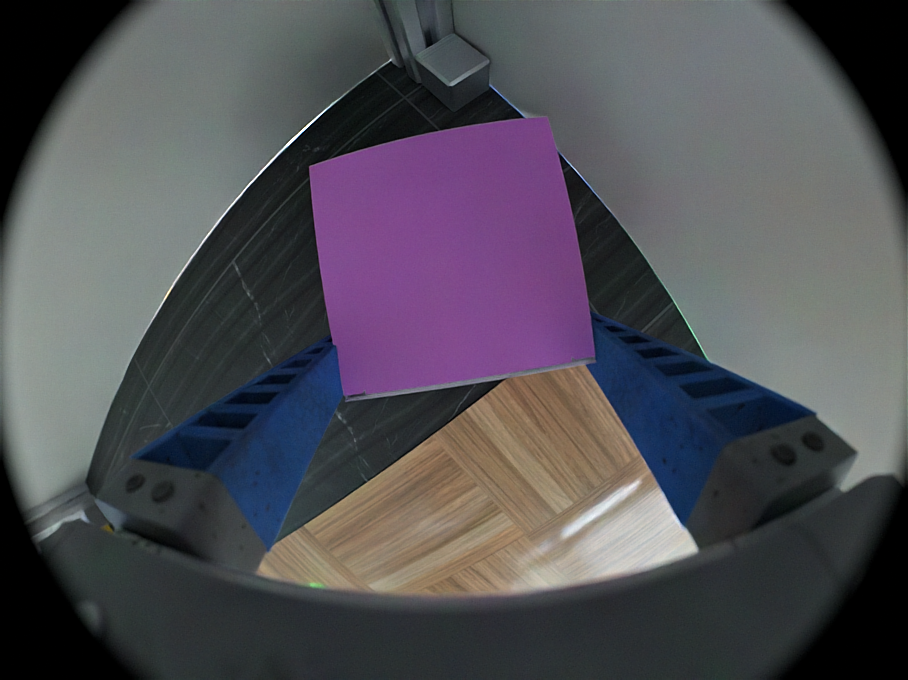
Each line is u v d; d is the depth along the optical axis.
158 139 0.093
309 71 0.126
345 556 0.189
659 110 0.078
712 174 0.079
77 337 0.122
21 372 0.085
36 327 0.086
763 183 0.062
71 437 0.162
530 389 0.169
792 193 0.054
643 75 0.072
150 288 0.161
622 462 0.170
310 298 0.173
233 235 0.173
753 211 0.072
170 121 0.091
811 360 0.078
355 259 0.093
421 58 0.130
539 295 0.091
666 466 0.053
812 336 0.073
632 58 0.069
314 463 0.184
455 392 0.173
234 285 0.176
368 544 0.186
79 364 0.135
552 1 0.071
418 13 0.105
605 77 0.086
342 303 0.095
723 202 0.082
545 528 0.177
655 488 0.170
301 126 0.159
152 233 0.132
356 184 0.091
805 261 0.062
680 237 0.118
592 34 0.073
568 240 0.089
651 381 0.060
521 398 0.170
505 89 0.146
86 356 0.138
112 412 0.199
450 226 0.090
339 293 0.094
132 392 0.193
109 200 0.092
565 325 0.091
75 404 0.149
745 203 0.073
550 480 0.173
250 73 0.103
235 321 0.178
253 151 0.148
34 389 0.100
